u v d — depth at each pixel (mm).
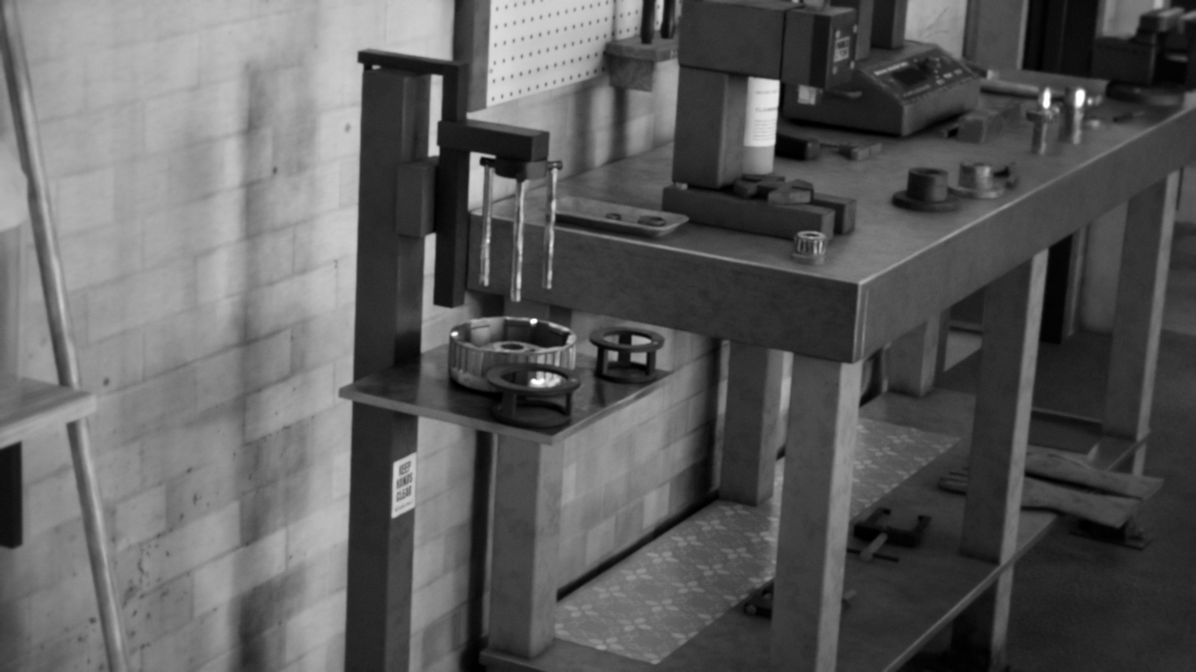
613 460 4087
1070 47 6131
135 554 2948
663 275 3363
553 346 2892
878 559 4154
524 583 3646
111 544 2902
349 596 3004
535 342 2915
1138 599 4642
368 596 2990
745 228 3453
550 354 2791
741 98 3495
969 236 3591
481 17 3377
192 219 2929
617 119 3875
